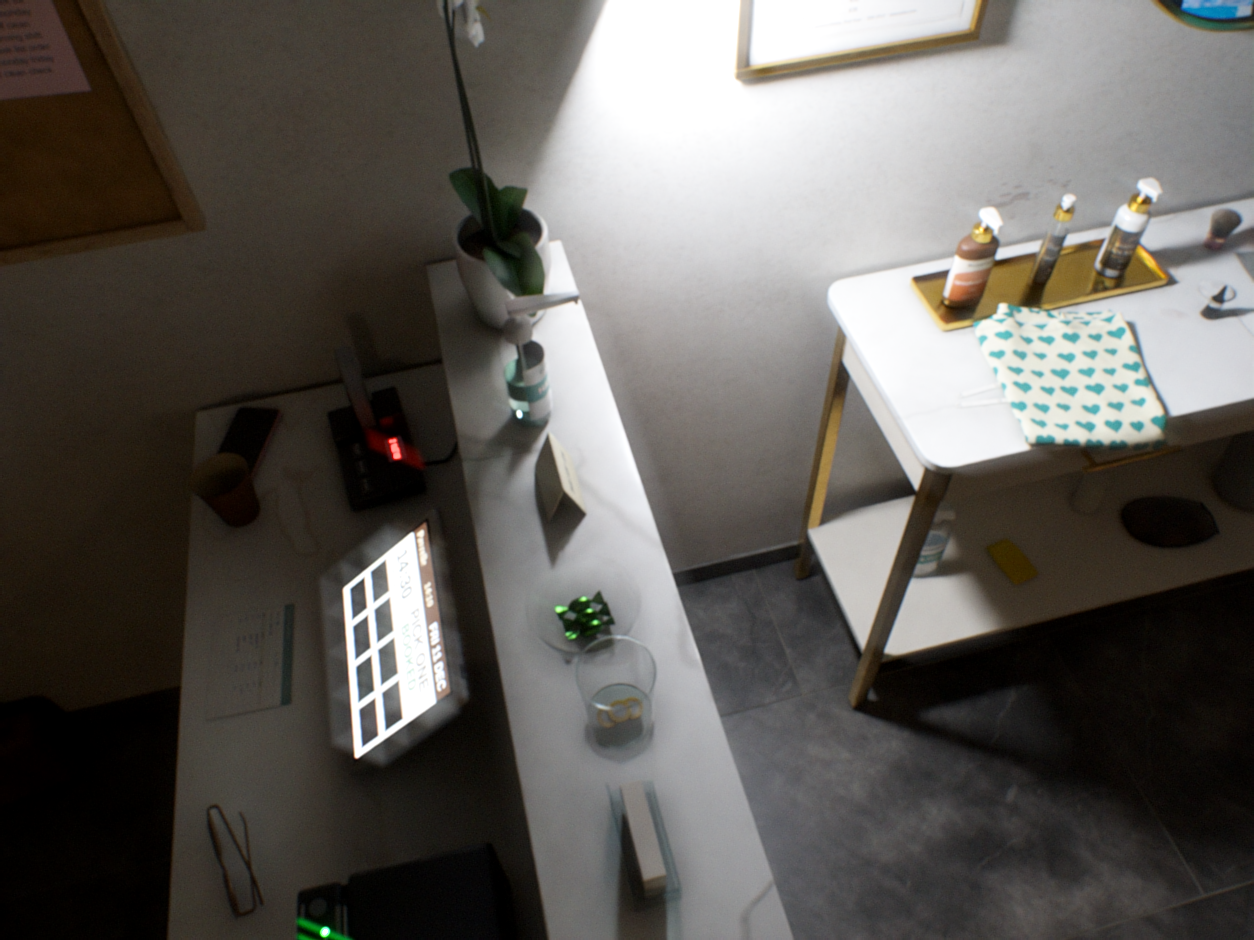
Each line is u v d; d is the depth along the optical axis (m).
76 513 1.633
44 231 1.219
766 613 2.257
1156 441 1.403
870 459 2.115
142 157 1.178
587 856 0.854
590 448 1.159
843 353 1.706
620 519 1.090
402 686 1.077
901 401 1.460
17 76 1.071
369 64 1.175
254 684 1.192
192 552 1.326
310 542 1.330
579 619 0.990
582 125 1.311
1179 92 1.532
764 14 1.247
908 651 1.939
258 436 1.448
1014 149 1.537
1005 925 1.809
